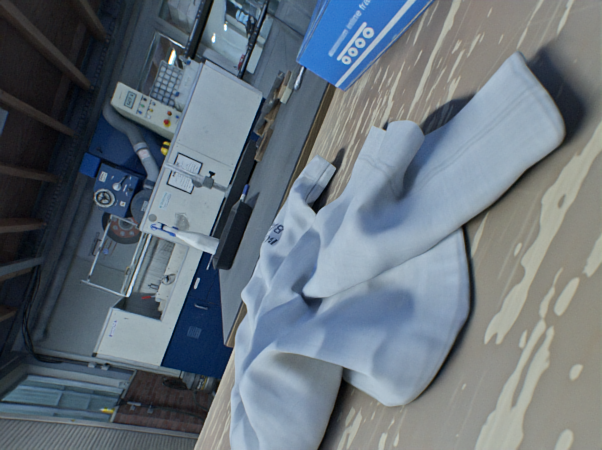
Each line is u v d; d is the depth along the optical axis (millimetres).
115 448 3116
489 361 95
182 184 2596
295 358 142
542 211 96
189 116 2527
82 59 3401
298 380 143
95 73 3265
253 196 851
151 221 2573
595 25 105
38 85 2907
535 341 85
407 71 225
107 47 3260
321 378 146
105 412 3629
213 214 2716
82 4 2832
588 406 72
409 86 213
